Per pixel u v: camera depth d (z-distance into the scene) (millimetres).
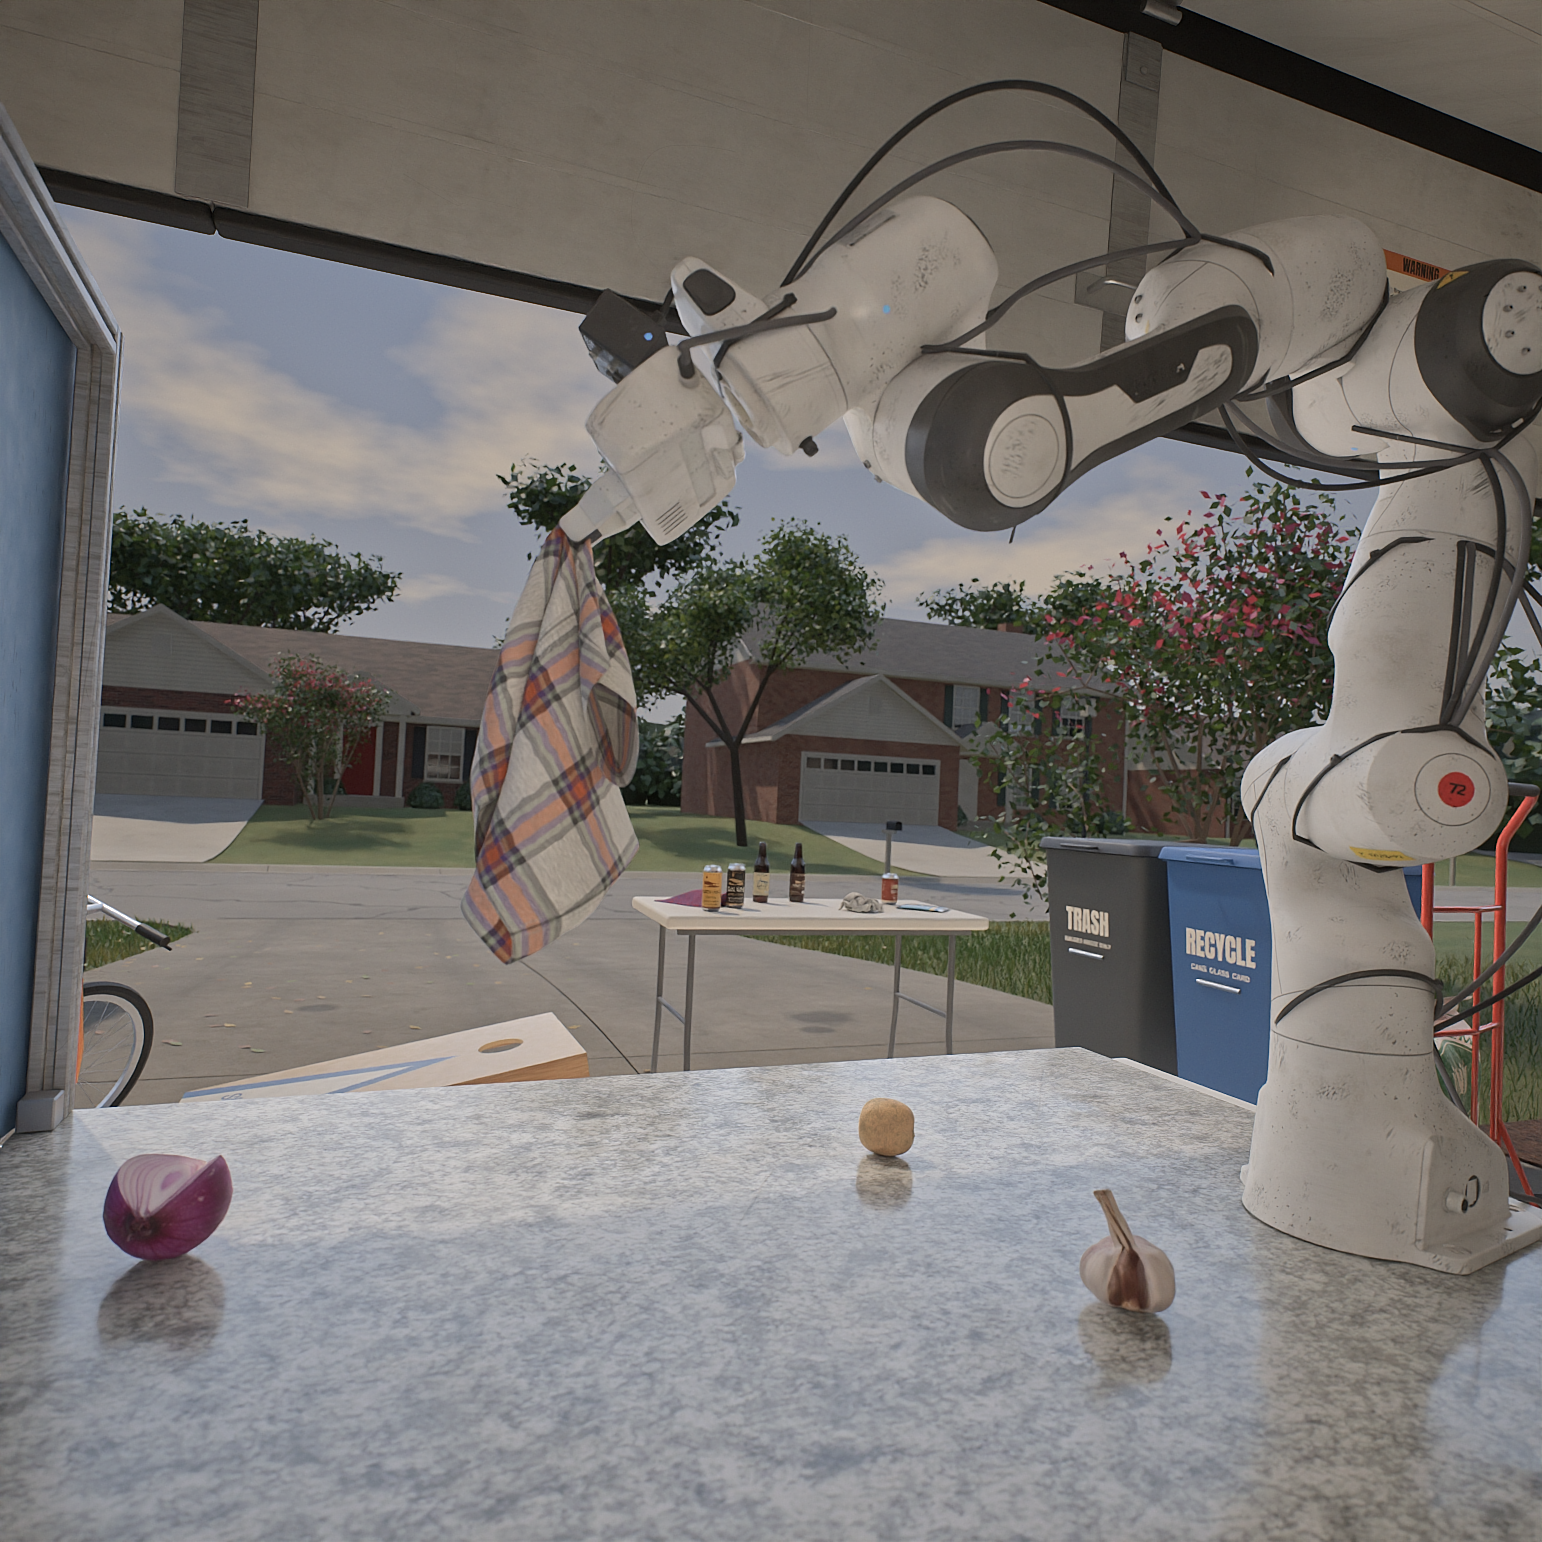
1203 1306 634
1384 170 1719
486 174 1216
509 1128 904
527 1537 413
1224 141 1598
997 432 586
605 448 561
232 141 1119
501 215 1224
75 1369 513
